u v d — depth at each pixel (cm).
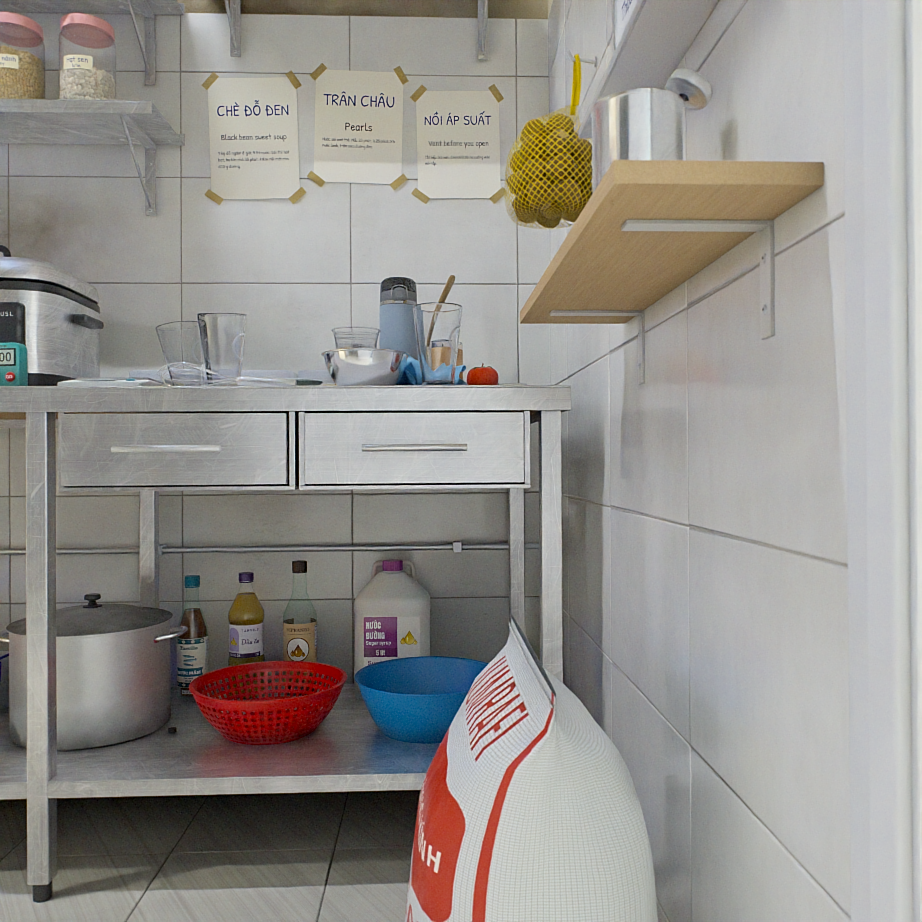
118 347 194.1
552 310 111.8
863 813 53.8
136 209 194.5
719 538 84.1
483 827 73.7
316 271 196.1
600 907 72.3
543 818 72.0
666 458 102.6
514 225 198.2
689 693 94.3
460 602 197.2
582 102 156.0
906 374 50.9
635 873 74.0
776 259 70.0
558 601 138.1
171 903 134.2
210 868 145.7
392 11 197.2
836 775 60.2
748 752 76.8
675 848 100.0
